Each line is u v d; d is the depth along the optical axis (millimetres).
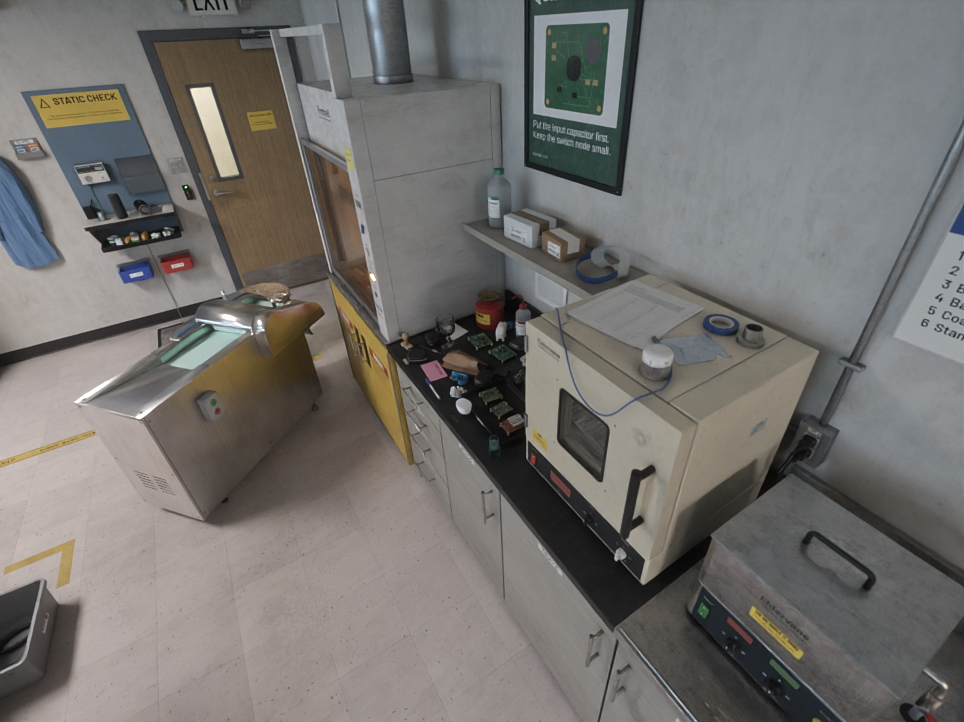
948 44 800
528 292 2215
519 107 1827
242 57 3665
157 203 3803
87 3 3118
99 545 2370
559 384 1188
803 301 1146
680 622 1112
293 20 3738
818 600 850
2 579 2239
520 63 1739
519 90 1794
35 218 3412
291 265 4593
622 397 988
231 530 2411
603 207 1617
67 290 3761
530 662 1855
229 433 2452
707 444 960
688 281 1416
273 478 2684
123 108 3435
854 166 969
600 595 1172
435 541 2311
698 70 1181
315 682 1828
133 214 3634
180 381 2185
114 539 2395
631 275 1525
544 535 1316
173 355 2457
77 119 3334
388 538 2336
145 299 4078
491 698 1761
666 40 1227
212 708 1771
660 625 1108
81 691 1836
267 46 3672
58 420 3180
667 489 962
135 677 1869
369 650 1915
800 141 1038
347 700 1775
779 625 885
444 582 2138
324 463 2762
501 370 1946
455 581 2140
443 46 2148
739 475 1168
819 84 974
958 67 799
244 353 2472
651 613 1132
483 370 1907
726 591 979
